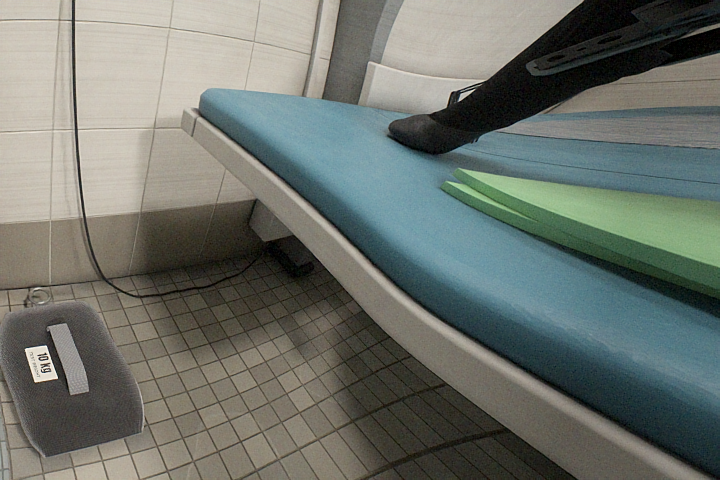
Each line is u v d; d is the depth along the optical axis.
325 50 0.756
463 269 0.178
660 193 0.328
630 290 0.183
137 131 0.722
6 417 0.529
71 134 0.684
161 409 0.582
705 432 0.141
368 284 0.225
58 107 0.650
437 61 0.749
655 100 1.181
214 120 0.456
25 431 0.467
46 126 0.661
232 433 0.525
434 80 0.709
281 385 0.620
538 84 0.340
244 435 0.520
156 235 0.878
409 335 0.191
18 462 0.453
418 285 0.189
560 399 0.155
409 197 0.264
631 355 0.147
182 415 0.569
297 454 0.490
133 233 0.853
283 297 0.874
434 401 0.600
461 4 0.667
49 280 0.854
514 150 0.469
